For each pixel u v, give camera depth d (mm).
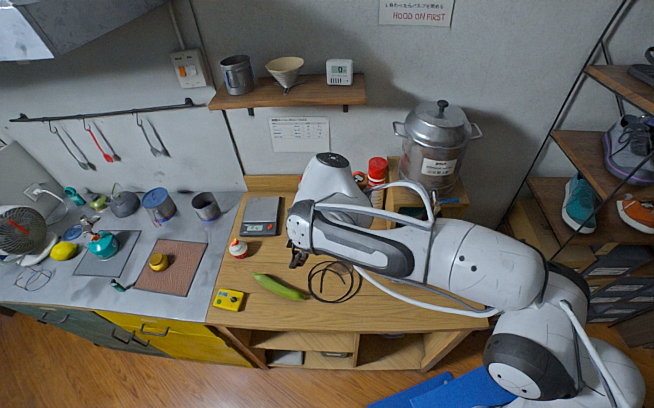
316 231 494
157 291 946
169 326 985
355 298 916
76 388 1431
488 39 758
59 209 1254
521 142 1016
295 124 1018
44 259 1051
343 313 883
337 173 571
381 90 910
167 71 861
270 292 942
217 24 766
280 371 1509
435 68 841
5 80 884
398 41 789
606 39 724
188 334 1039
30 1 368
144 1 589
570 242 878
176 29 747
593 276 1050
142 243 1095
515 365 310
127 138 1065
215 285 964
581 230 873
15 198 1083
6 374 1492
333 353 1384
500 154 1065
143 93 919
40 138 1072
